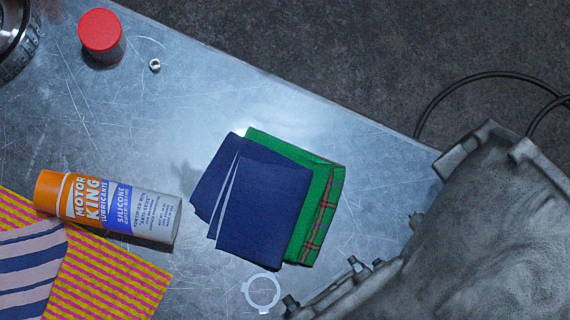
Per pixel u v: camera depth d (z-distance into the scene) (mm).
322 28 2768
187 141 1798
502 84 2741
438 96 2720
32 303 1733
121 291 1749
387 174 1788
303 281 1756
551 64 2751
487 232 1344
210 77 1818
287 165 1752
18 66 1791
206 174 1784
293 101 1810
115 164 1791
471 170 1433
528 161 1350
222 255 1763
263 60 2752
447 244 1387
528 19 2773
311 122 1804
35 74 1819
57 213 1715
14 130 1801
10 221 1769
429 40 2762
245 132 1789
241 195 1753
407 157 1793
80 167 1790
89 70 1820
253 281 1756
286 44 2760
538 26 2769
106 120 1804
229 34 2765
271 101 1810
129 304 1745
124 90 1814
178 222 1766
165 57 1824
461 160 1522
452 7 2778
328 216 1756
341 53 2756
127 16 1837
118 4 1841
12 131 1801
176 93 1813
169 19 2772
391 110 2729
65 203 1699
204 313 1746
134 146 1796
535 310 1294
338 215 1775
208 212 1768
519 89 2739
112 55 1780
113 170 1789
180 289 1753
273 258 1732
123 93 1813
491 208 1354
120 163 1791
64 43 1829
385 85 2741
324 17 2773
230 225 1751
